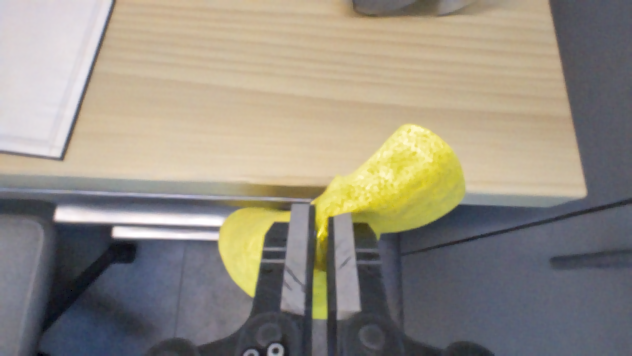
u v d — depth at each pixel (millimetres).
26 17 245
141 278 892
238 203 286
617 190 295
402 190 104
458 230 558
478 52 279
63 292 776
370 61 266
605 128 309
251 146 238
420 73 268
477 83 271
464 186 130
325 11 274
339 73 260
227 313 890
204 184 236
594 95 322
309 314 78
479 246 497
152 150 230
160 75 245
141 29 253
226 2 267
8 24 242
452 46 278
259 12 268
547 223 372
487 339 469
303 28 268
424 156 103
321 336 898
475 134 258
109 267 891
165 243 920
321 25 270
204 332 873
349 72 262
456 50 277
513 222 426
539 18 295
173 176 227
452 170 113
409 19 281
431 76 268
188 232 537
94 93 237
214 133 238
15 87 230
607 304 300
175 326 870
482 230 492
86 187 248
